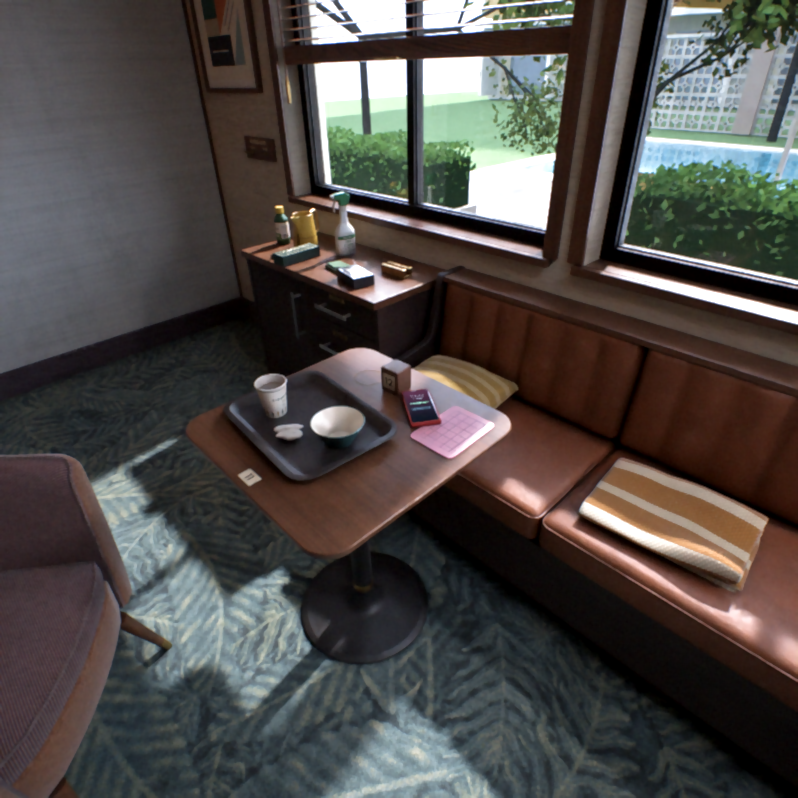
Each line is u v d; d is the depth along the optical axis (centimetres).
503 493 148.2
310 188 270.3
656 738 132.2
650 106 147.0
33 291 271.7
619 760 128.3
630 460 151.0
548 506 144.6
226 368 303.1
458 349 199.1
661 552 124.1
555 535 137.1
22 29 228.7
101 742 134.2
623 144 151.4
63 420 261.4
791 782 114.8
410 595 168.4
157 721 138.6
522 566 155.4
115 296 301.9
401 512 102.7
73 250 277.5
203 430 126.7
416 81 197.7
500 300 179.5
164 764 129.7
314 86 245.1
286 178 263.0
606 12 130.8
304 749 132.3
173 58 275.3
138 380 293.7
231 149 293.1
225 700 143.1
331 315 208.8
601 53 135.6
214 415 132.0
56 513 124.9
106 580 136.9
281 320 242.2
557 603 150.3
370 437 122.3
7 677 104.8
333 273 208.7
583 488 148.8
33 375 285.7
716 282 148.2
